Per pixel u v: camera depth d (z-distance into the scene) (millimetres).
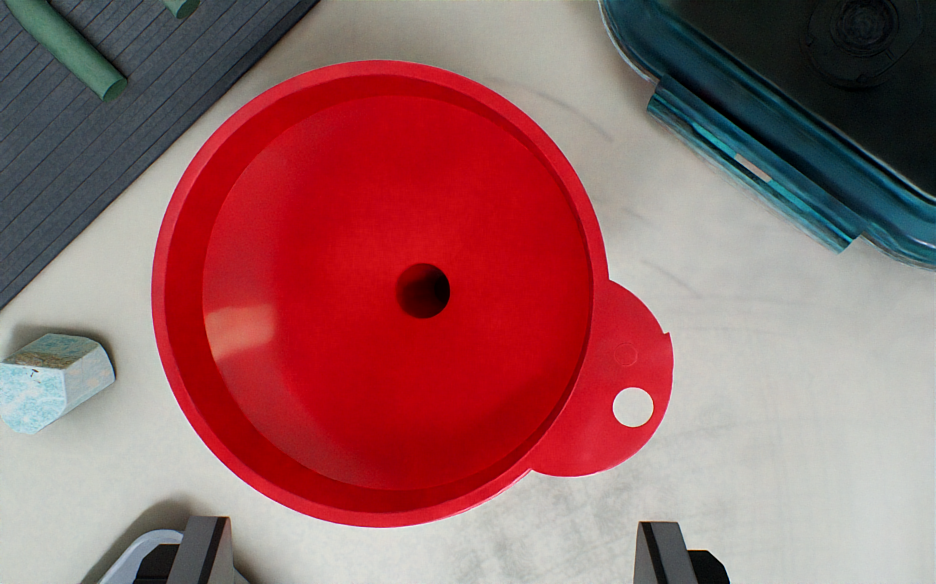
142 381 477
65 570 483
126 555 457
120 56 474
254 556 469
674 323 441
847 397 431
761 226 435
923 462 426
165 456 475
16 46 482
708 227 439
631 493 444
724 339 438
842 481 431
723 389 438
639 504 444
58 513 483
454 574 456
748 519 437
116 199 478
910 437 427
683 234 440
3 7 481
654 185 442
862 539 430
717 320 438
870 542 430
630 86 443
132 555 459
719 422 438
